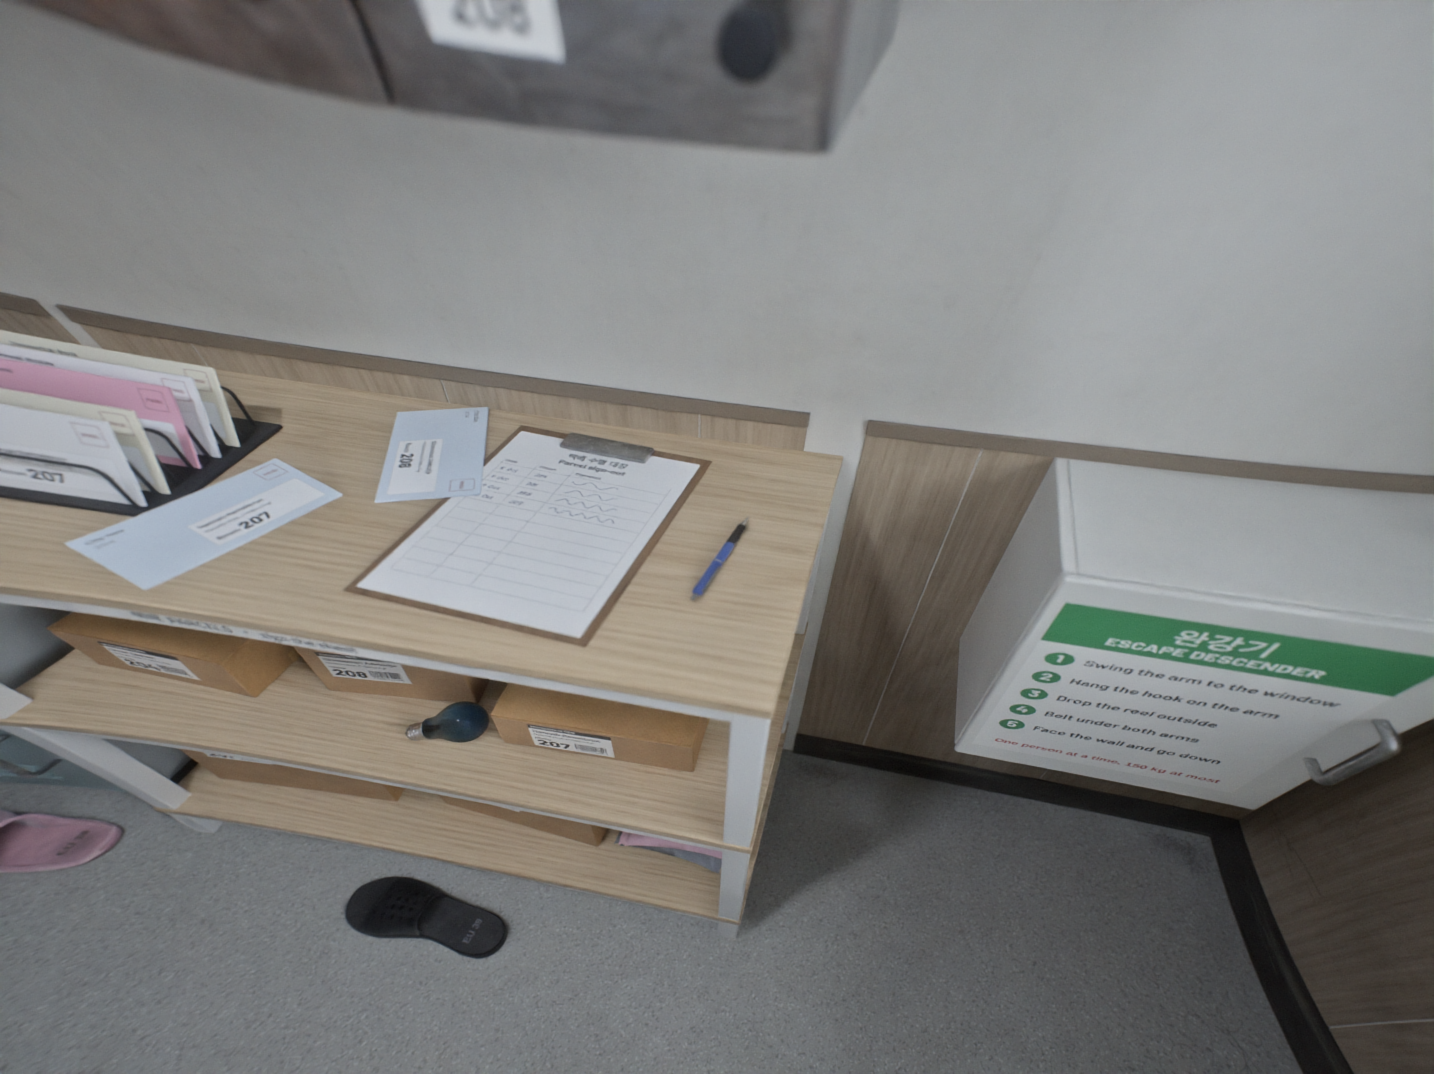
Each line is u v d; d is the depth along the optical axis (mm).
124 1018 1221
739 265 723
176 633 1005
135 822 1416
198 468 827
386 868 1348
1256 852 1304
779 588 719
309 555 740
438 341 873
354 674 1006
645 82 386
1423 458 752
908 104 597
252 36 420
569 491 815
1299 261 635
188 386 796
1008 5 551
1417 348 676
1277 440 759
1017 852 1389
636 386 863
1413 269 633
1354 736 778
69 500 783
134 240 859
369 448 871
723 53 349
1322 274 640
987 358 747
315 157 734
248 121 727
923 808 1446
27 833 1399
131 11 431
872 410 822
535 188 707
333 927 1282
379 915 1240
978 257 673
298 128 719
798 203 667
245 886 1330
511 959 1246
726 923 1201
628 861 1237
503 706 938
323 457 856
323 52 415
